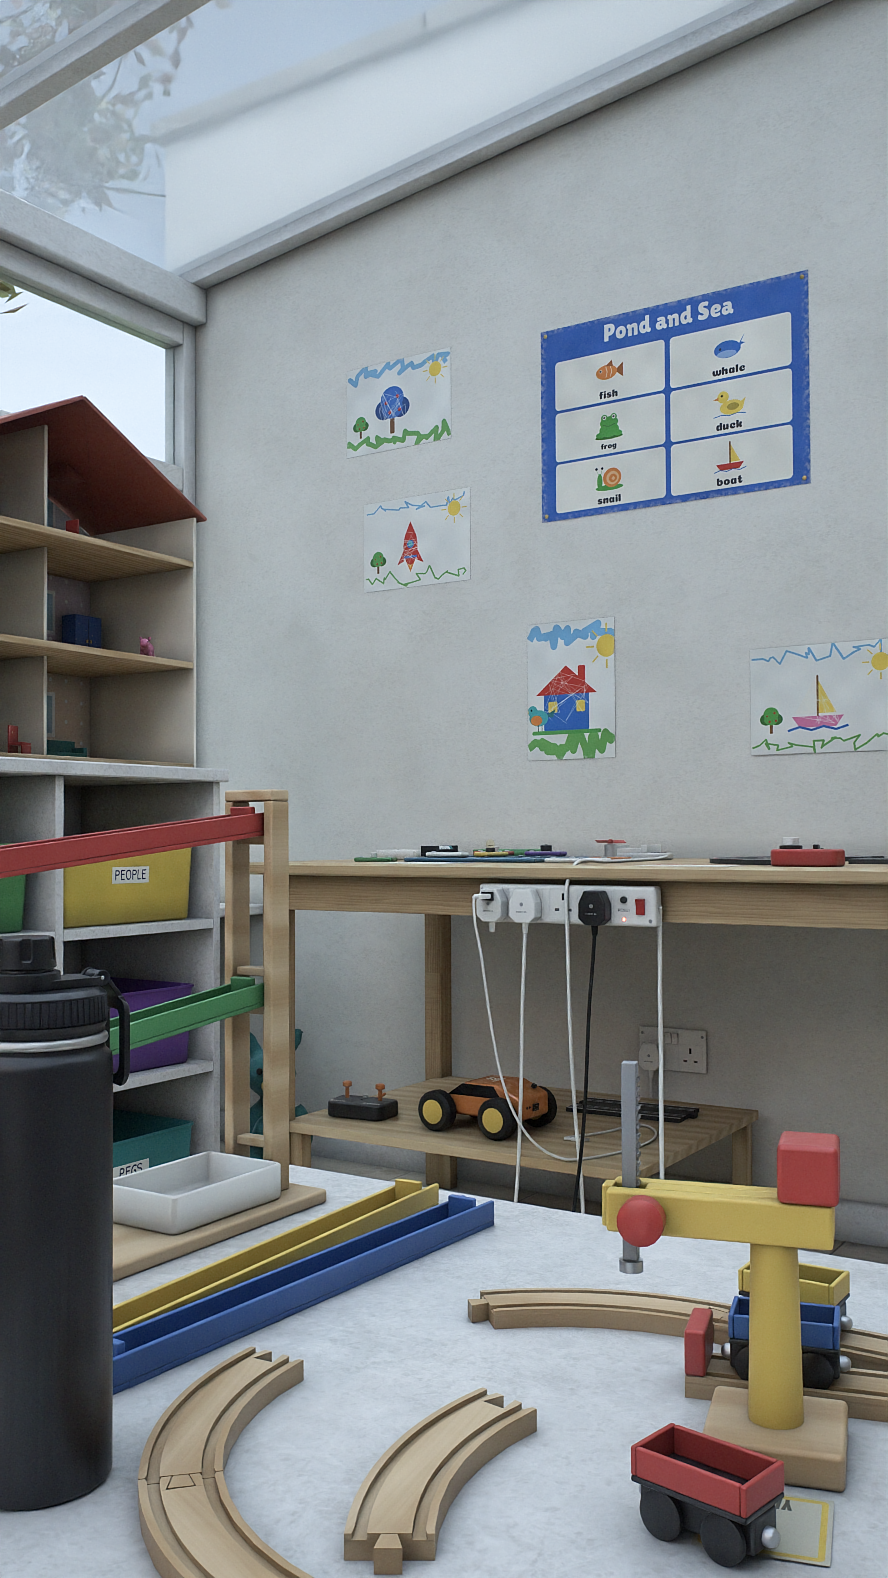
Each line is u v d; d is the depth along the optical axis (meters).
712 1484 0.586
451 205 3.072
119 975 2.737
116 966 2.742
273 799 1.159
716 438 2.710
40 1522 0.625
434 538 3.079
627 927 2.797
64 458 2.587
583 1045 2.848
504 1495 0.648
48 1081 0.642
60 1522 0.625
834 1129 2.555
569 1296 0.892
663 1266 0.990
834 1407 0.704
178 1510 0.612
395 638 3.134
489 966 2.978
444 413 3.070
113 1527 0.620
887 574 2.521
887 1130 2.501
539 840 2.915
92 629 2.725
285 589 3.318
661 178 2.789
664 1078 2.746
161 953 2.674
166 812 2.674
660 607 2.771
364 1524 0.604
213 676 3.443
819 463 2.596
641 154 2.815
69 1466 0.642
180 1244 1.016
